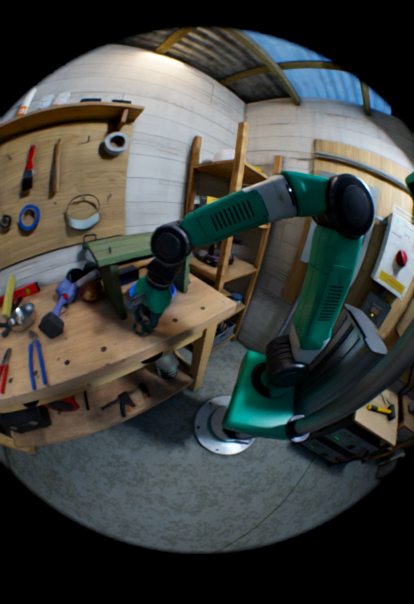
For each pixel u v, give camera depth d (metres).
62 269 0.560
